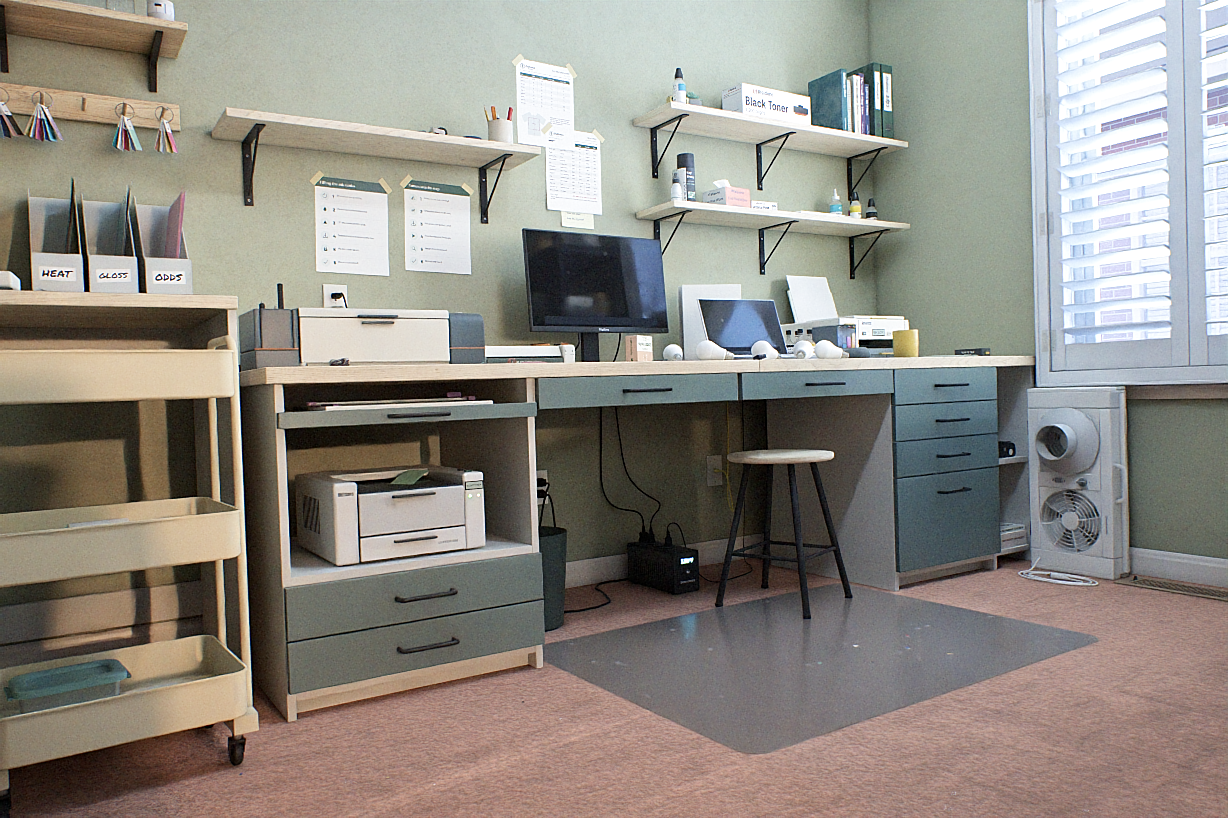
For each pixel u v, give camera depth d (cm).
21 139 228.0
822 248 375.7
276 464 189.6
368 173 274.8
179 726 158.5
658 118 317.7
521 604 216.8
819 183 374.8
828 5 377.5
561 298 286.4
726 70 348.6
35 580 146.4
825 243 376.7
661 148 332.4
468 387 249.3
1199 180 277.9
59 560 148.3
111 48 237.6
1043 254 320.4
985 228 346.5
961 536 303.8
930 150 366.1
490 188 296.2
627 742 173.1
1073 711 181.3
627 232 324.5
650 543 310.2
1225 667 204.9
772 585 303.5
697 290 322.3
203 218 250.3
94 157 236.4
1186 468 289.1
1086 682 198.0
